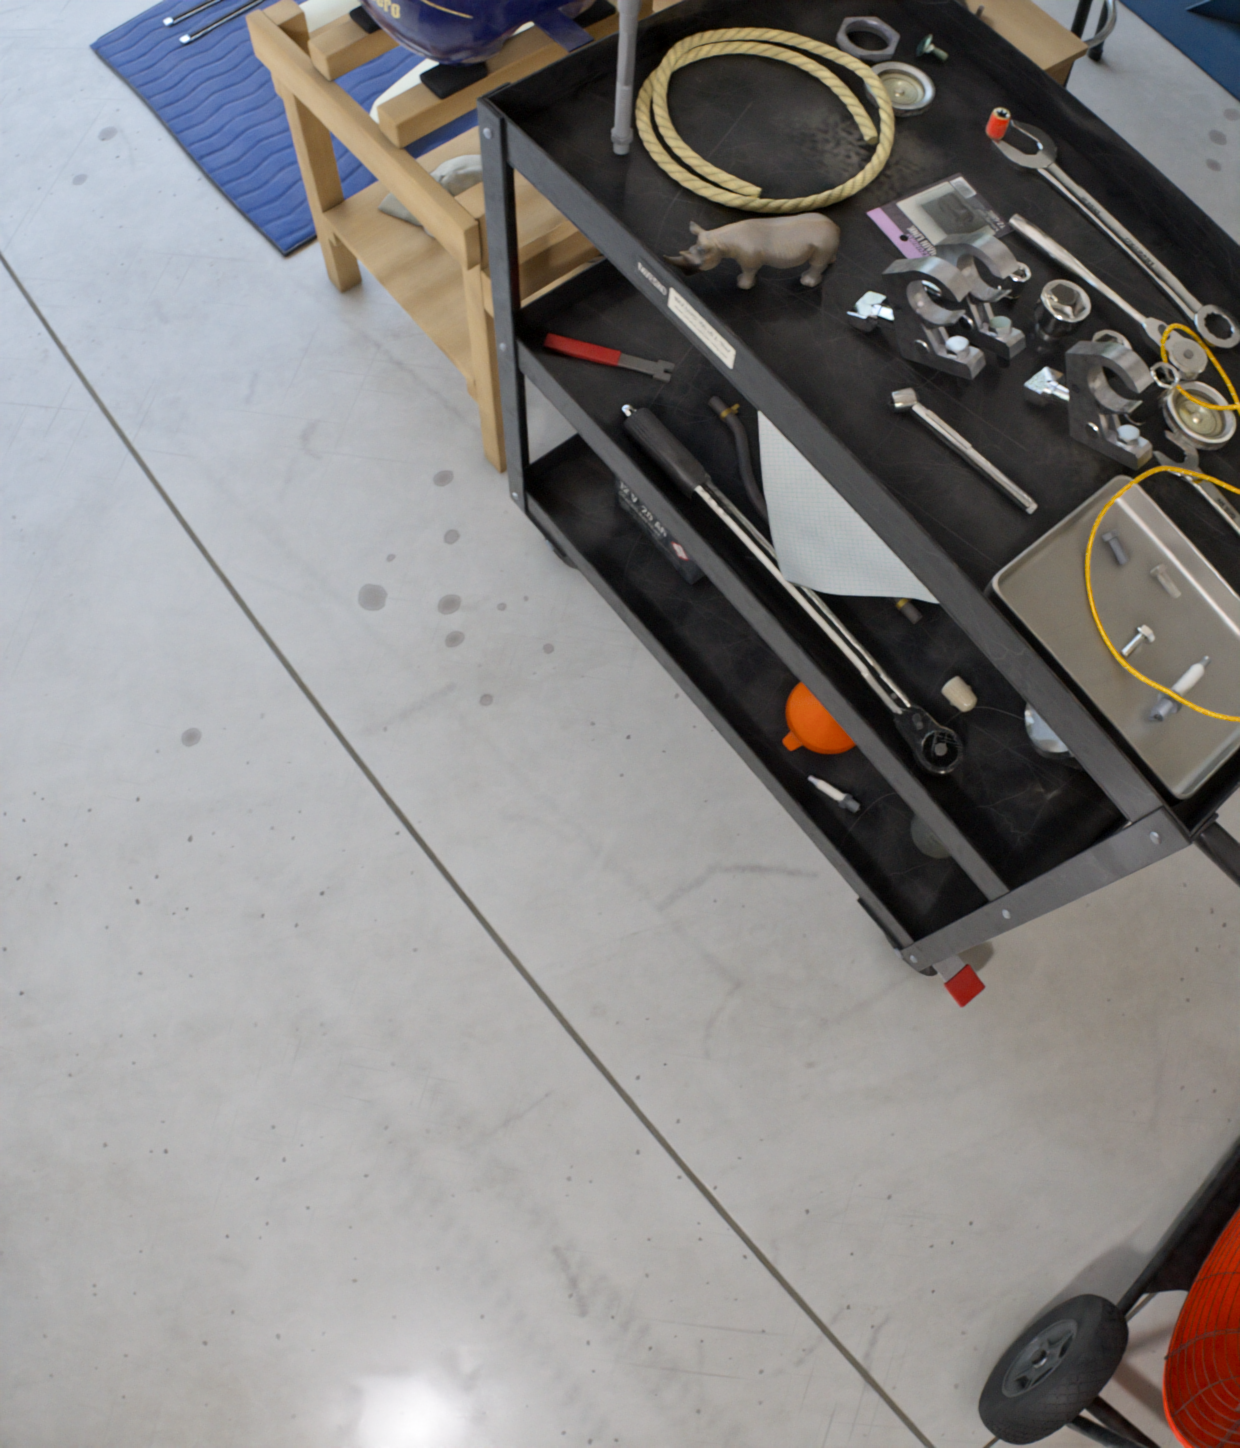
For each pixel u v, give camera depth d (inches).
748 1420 55.71
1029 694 33.66
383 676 65.94
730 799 64.84
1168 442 36.54
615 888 63.25
